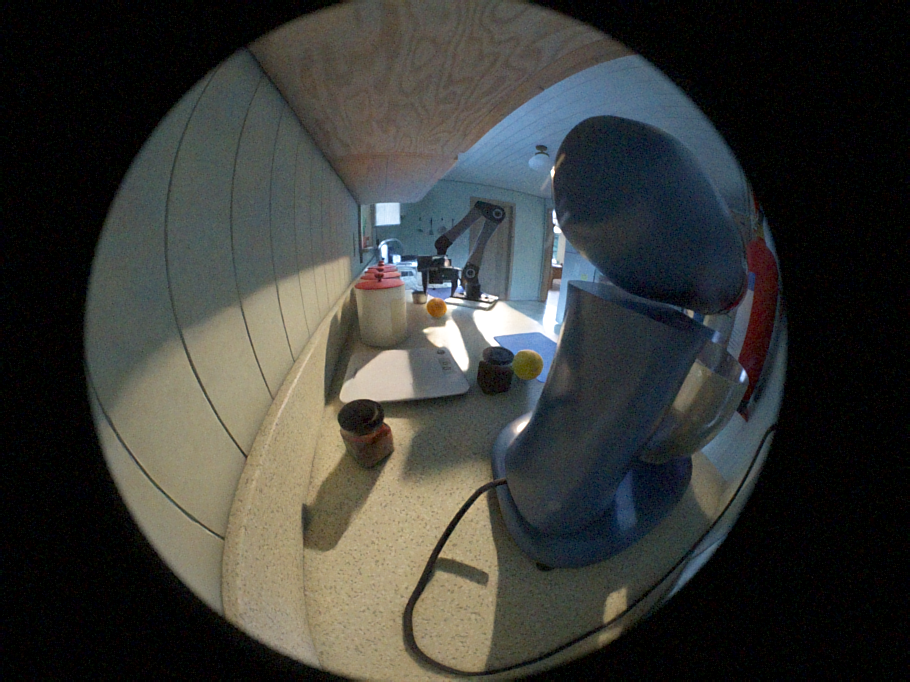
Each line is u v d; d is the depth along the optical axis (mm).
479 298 884
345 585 93
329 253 493
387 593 93
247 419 140
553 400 139
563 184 86
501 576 108
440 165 490
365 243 1344
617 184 51
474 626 58
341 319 535
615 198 55
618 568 67
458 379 382
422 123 257
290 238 255
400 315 528
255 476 107
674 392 70
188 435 64
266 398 182
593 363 101
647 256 59
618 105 398
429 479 222
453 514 180
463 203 3500
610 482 102
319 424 284
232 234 122
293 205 247
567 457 117
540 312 3872
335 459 237
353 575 105
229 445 104
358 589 92
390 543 146
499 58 77
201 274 90
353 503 184
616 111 474
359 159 402
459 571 118
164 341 56
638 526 88
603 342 93
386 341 528
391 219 2211
